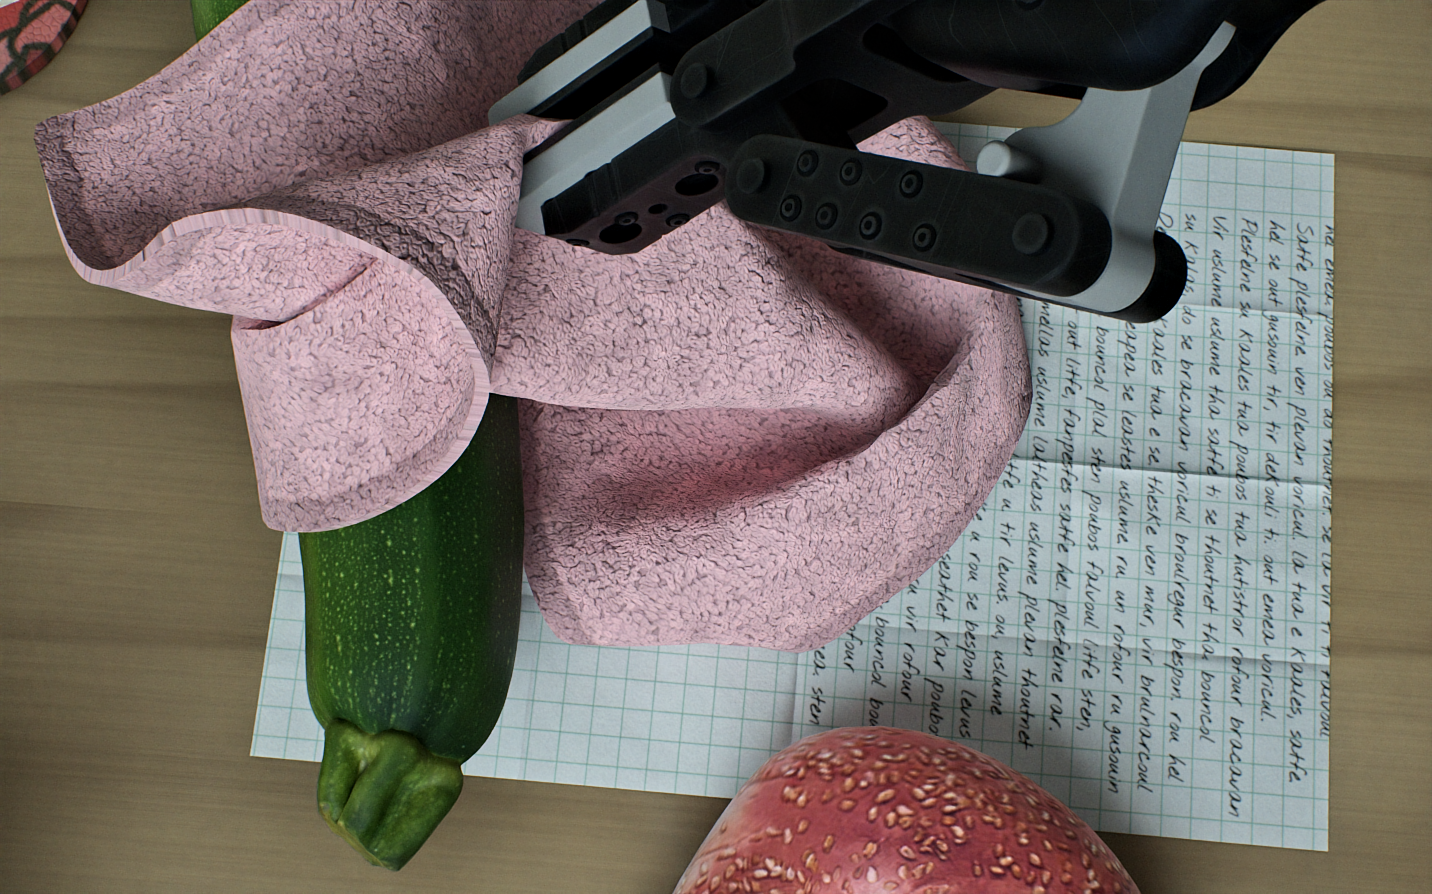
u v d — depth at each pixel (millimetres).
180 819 376
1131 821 376
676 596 368
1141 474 394
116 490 393
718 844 359
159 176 368
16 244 406
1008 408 386
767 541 366
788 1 299
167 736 380
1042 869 351
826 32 294
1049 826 355
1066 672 384
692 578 368
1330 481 394
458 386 341
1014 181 275
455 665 350
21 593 387
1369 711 382
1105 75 273
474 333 321
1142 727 381
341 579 353
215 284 338
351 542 353
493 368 354
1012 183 275
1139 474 394
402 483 347
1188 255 407
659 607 369
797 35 297
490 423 364
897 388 378
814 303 369
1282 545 391
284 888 373
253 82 365
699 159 322
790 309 365
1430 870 375
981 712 382
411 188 322
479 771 378
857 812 355
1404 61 419
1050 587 388
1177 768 379
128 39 418
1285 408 398
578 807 377
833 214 294
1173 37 267
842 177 294
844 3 292
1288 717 382
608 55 330
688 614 369
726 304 361
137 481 393
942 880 351
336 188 323
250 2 366
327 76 362
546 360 356
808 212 297
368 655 348
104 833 375
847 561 372
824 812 356
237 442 395
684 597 368
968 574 389
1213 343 402
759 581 368
